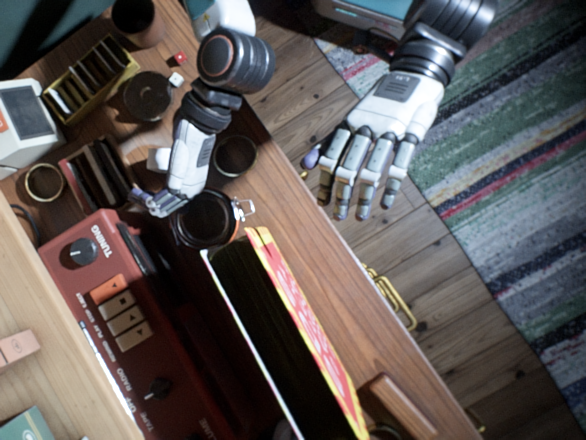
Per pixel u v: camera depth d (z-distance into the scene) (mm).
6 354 430
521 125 1493
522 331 1461
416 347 843
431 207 1535
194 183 755
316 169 1611
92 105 968
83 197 906
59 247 775
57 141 964
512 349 1468
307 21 1639
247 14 717
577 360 1429
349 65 1604
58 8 1076
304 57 1640
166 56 962
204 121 713
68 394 471
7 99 937
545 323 1450
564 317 1442
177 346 730
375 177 573
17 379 482
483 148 1511
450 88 1539
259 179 912
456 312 1504
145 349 738
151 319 740
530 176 1481
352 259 872
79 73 976
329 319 874
